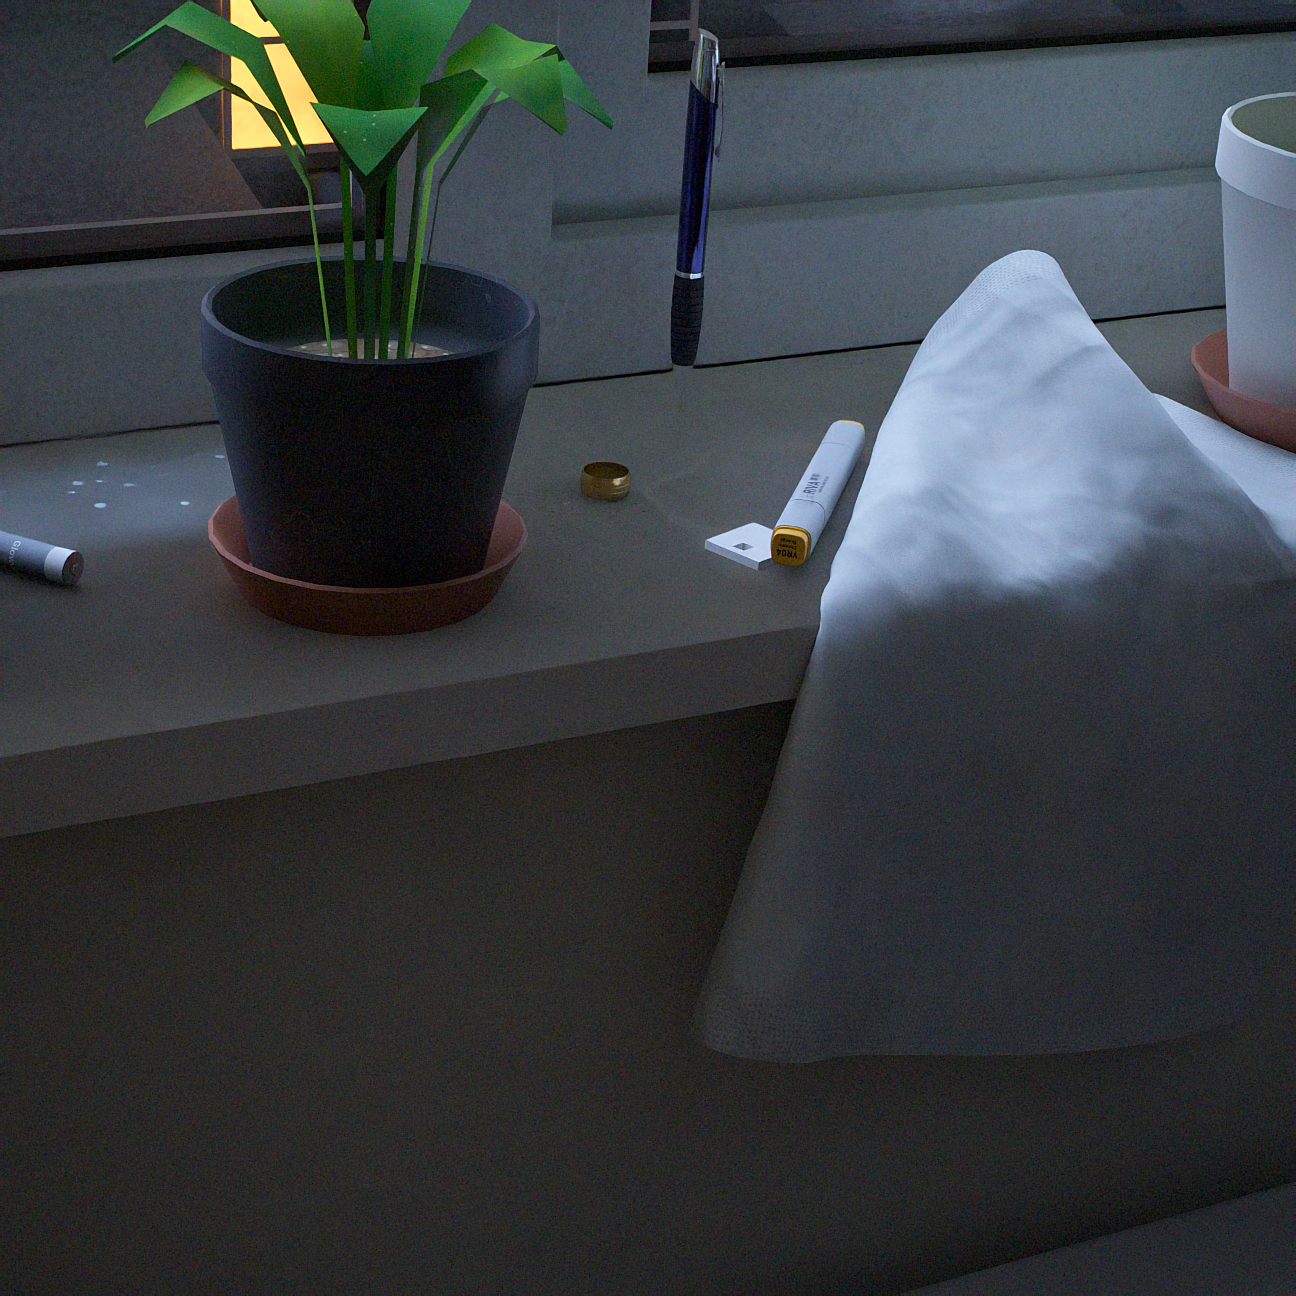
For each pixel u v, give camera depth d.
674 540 0.896
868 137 1.073
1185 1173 1.084
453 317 0.860
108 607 0.825
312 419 0.779
